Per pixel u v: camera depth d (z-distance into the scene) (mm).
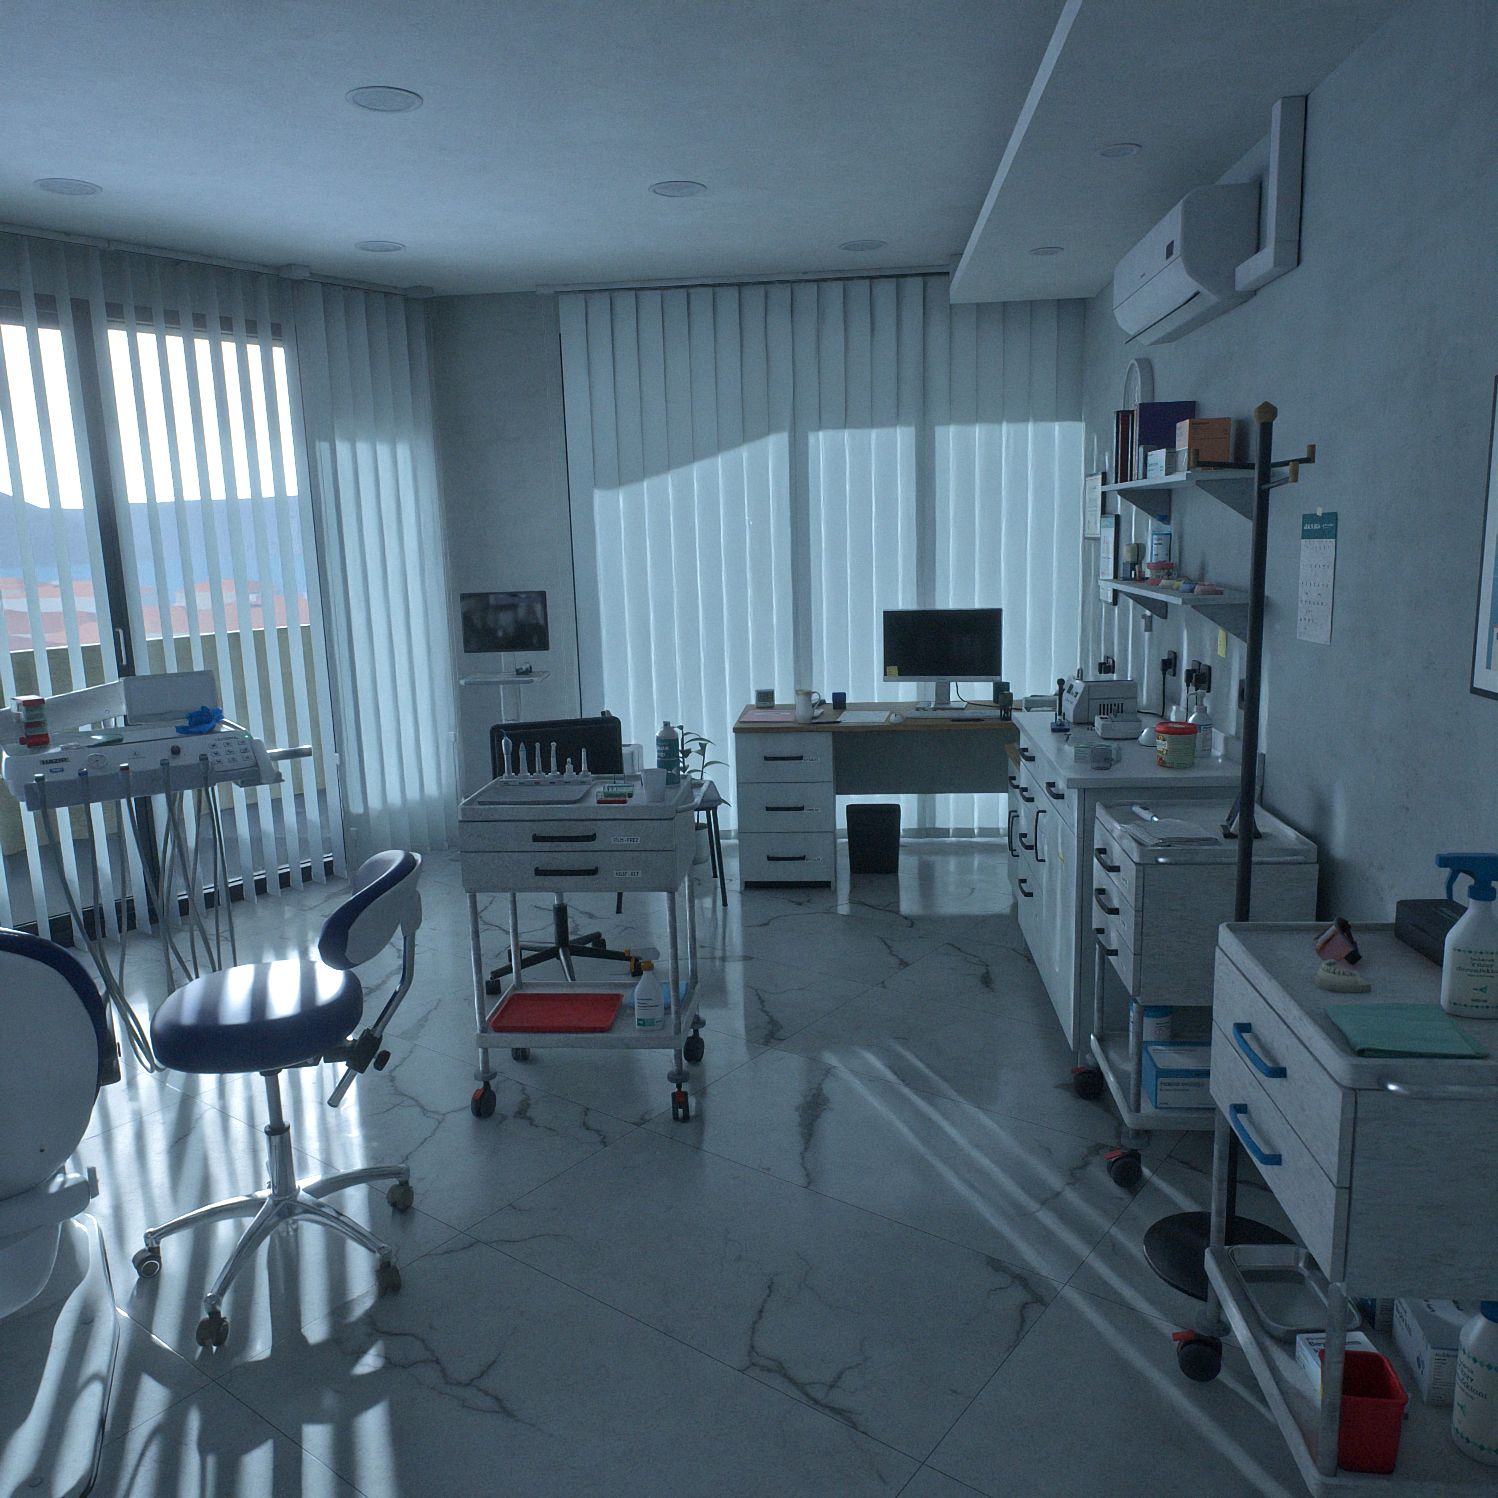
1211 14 2350
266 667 7530
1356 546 2587
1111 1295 2483
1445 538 2198
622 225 4626
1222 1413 2148
